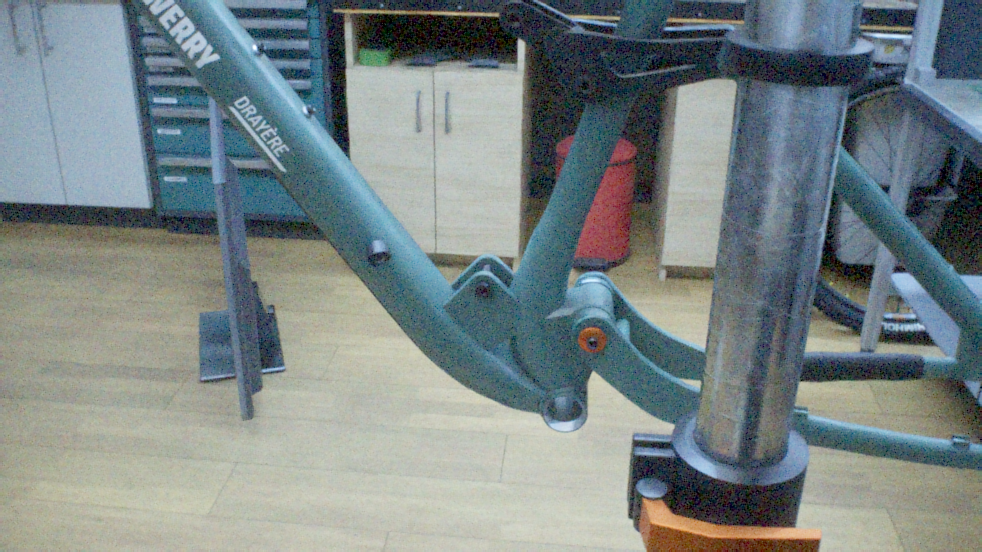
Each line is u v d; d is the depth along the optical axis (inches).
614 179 110.08
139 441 80.96
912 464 78.80
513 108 104.30
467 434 82.58
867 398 88.34
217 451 79.82
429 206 110.29
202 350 94.51
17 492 74.24
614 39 27.49
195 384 89.64
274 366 91.80
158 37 110.77
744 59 15.83
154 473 76.88
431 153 107.52
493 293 31.74
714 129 102.88
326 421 84.28
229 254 73.36
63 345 96.23
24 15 111.99
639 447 20.06
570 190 30.16
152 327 100.04
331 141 31.23
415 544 69.50
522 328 32.10
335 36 112.87
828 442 30.93
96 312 103.08
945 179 106.15
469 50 113.92
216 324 99.63
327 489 75.32
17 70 115.07
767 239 16.96
